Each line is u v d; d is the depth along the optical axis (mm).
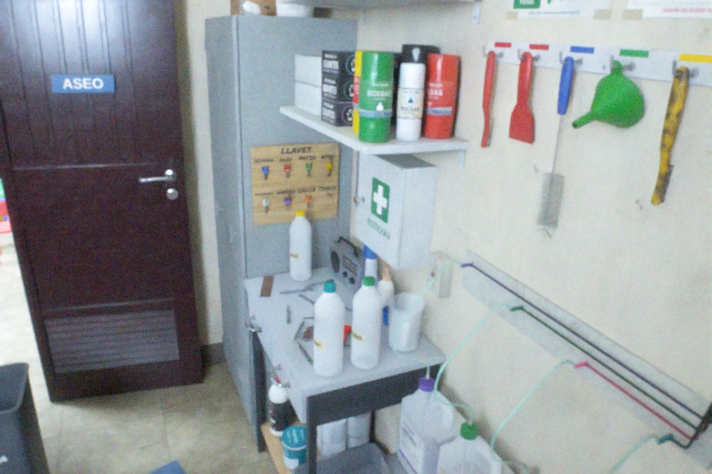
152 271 2433
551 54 1041
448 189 1454
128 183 2243
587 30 960
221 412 2516
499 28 1182
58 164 2151
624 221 938
